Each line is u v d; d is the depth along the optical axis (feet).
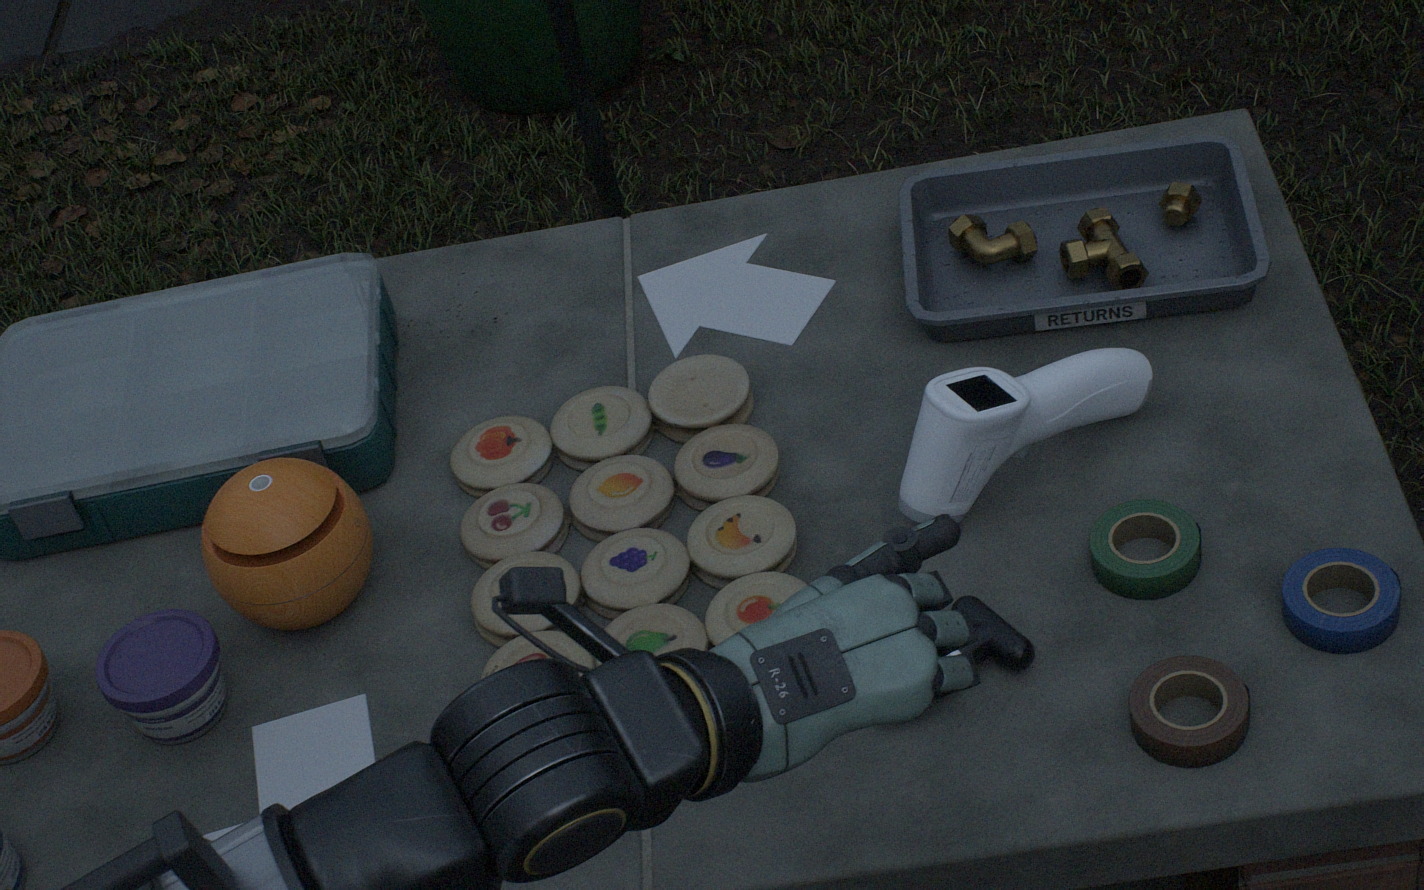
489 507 4.402
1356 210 8.663
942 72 9.938
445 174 10.047
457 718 2.875
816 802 3.800
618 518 4.327
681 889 3.716
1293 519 4.081
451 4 9.821
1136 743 3.771
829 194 5.061
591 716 2.900
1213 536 4.085
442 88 10.584
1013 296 4.671
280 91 10.816
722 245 4.992
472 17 9.834
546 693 2.879
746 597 4.103
